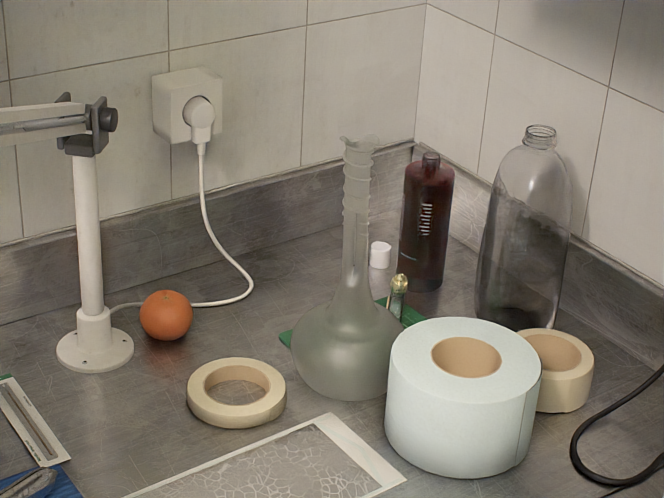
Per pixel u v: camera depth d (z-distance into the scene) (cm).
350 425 129.0
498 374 121.6
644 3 131.0
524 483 122.2
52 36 131.8
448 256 162.2
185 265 154.6
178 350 139.6
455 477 122.1
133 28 137.3
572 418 132.1
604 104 139.8
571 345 136.6
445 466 121.6
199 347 140.3
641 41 132.8
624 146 138.9
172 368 136.4
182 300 140.3
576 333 147.1
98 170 143.1
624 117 137.7
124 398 131.1
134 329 142.9
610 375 139.7
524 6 146.7
